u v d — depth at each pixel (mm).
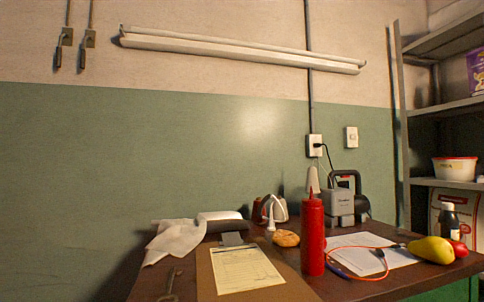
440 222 523
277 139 966
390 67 1192
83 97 759
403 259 474
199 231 629
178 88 857
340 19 1108
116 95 791
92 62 773
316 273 420
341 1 1117
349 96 1095
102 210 758
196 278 417
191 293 371
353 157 1082
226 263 479
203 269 453
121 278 763
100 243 750
